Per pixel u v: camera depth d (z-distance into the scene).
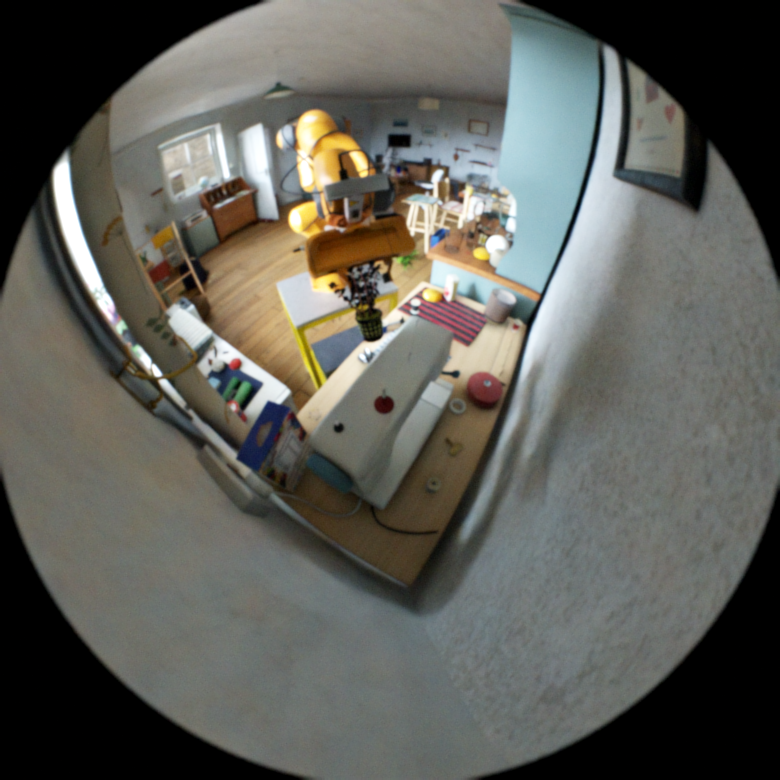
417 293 1.002
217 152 2.382
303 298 0.992
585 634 0.054
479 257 0.943
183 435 0.383
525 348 0.893
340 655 0.104
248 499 0.315
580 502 0.152
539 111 0.326
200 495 0.224
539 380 0.488
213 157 2.405
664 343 0.107
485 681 0.079
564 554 0.130
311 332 1.916
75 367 0.098
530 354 0.730
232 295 2.281
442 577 0.373
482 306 0.974
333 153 0.330
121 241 0.156
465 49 0.679
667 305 0.106
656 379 0.111
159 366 0.298
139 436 0.182
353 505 0.547
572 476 0.188
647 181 0.093
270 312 2.076
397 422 0.388
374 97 3.418
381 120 4.316
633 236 0.172
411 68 1.446
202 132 1.801
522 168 0.527
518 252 0.770
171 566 0.079
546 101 0.280
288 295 1.009
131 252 0.184
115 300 0.181
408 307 0.946
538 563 0.155
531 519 0.221
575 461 0.196
